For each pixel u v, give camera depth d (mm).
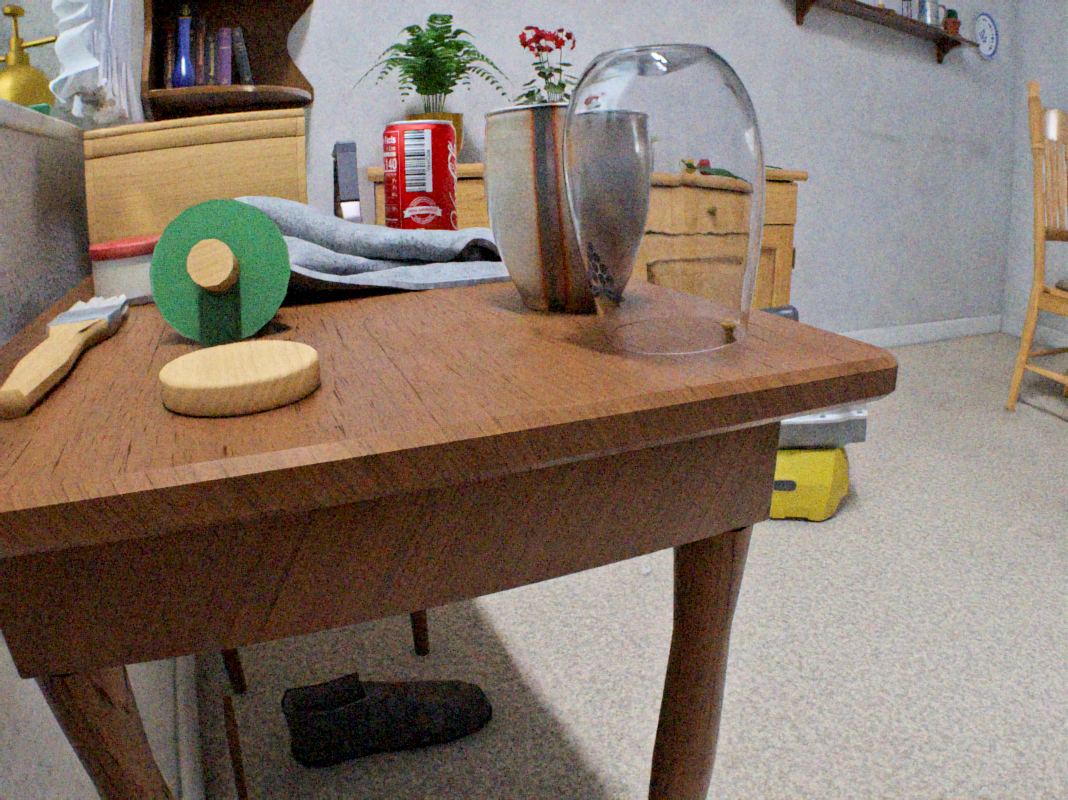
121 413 230
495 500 277
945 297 3134
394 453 211
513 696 1025
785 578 1316
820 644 1116
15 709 321
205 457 194
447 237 468
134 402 241
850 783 821
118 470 184
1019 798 742
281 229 461
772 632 1157
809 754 882
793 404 274
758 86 2364
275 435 211
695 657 368
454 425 220
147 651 233
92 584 218
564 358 291
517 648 1136
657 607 1242
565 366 280
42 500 169
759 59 2334
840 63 2488
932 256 3013
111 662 227
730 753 898
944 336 3188
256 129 571
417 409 233
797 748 895
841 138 2590
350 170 660
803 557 1386
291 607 253
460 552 277
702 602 354
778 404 271
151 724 667
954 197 2982
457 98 1960
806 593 1263
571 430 234
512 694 1029
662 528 317
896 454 1872
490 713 970
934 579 1274
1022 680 962
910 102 2702
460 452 220
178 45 1329
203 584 236
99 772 240
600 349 304
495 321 357
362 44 1801
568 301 374
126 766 245
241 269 327
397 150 610
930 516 1522
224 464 192
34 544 170
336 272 447
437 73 1643
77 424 219
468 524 275
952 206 2991
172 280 319
